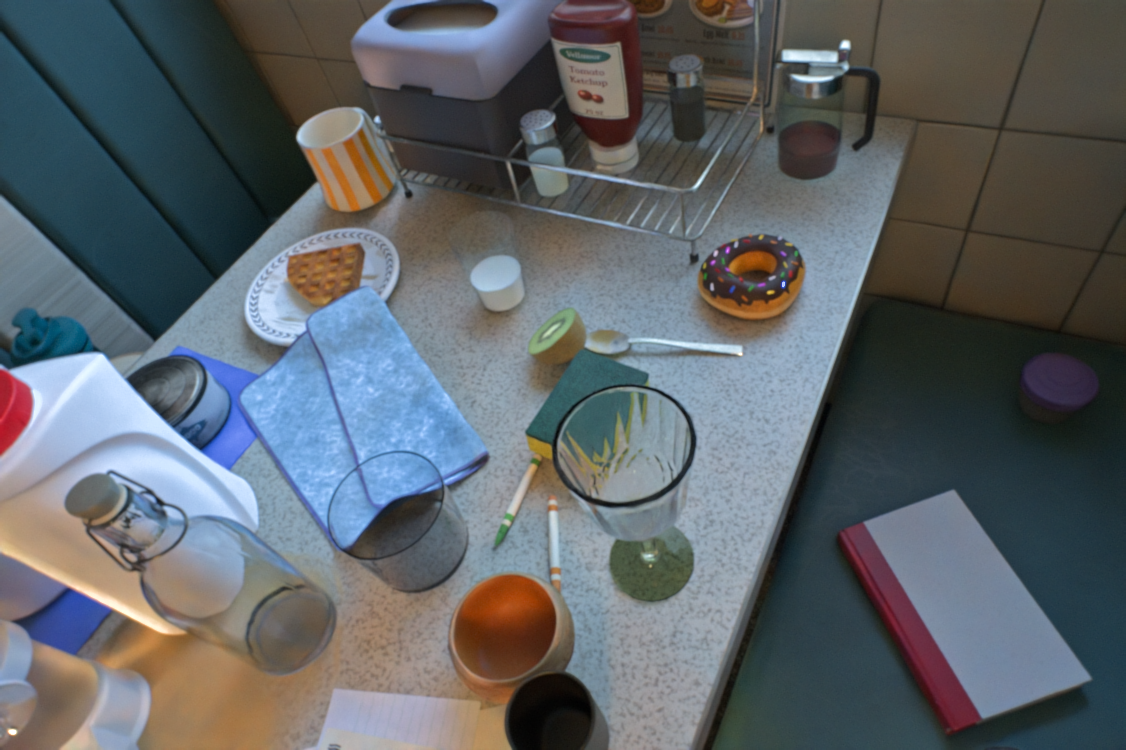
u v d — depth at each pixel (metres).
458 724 0.497
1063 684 0.681
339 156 0.825
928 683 0.701
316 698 0.527
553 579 0.545
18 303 1.032
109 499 0.382
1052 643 0.704
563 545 0.568
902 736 0.699
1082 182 0.831
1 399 0.410
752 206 0.773
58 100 1.022
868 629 0.765
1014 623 0.720
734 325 0.675
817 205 0.756
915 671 0.715
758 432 0.600
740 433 0.603
